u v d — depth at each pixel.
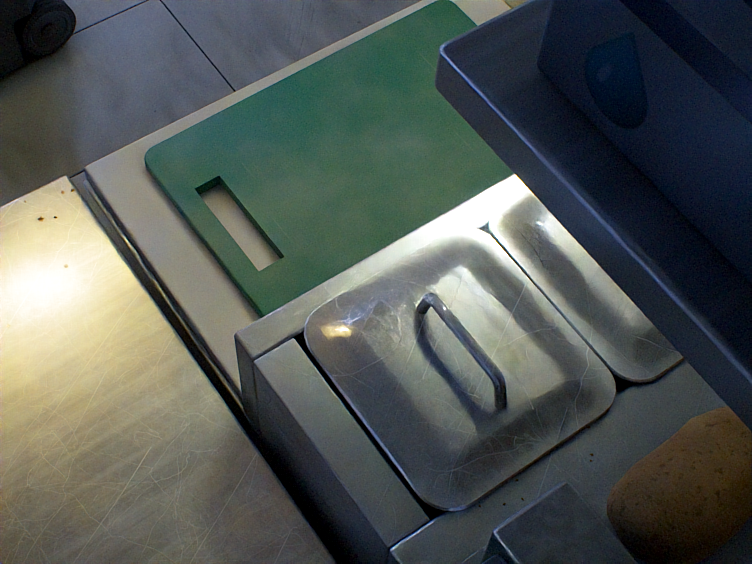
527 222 0.853
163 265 0.959
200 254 0.966
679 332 0.338
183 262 0.961
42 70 2.174
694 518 0.696
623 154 0.356
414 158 1.013
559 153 0.355
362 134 1.024
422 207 0.986
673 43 0.308
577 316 0.818
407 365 0.787
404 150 1.017
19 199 0.987
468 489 0.747
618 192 0.349
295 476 0.865
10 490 0.852
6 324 0.924
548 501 0.582
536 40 0.379
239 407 0.920
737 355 0.322
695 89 0.310
